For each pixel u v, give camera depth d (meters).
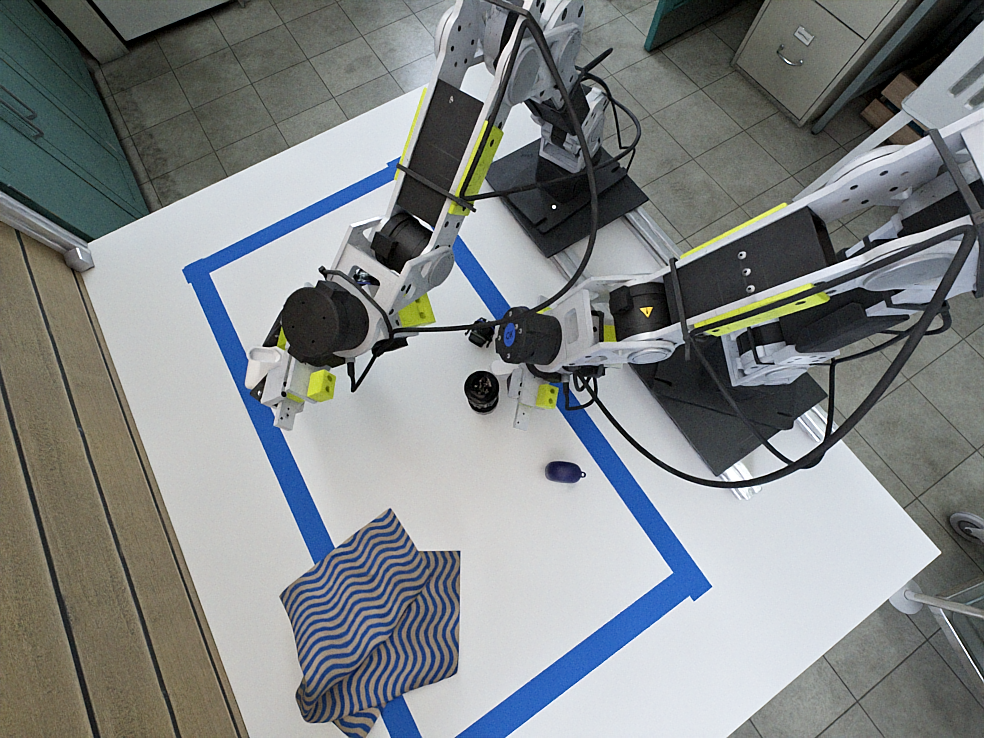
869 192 0.272
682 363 0.622
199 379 0.673
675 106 1.846
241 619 0.567
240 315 0.707
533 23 0.305
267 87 1.914
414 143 0.369
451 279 0.723
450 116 0.351
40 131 1.134
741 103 1.846
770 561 0.580
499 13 0.357
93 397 0.604
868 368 1.465
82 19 1.818
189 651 0.517
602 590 0.572
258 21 2.049
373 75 1.928
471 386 0.547
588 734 0.523
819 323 0.383
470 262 0.732
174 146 1.814
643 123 1.818
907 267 0.238
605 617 0.562
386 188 0.784
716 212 1.672
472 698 0.536
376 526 0.599
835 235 1.632
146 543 0.548
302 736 0.526
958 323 1.512
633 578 0.576
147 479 0.611
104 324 0.705
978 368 1.460
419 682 0.528
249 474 0.626
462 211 0.389
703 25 1.999
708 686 0.536
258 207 0.774
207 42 2.009
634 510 0.603
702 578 0.574
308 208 0.772
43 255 0.674
